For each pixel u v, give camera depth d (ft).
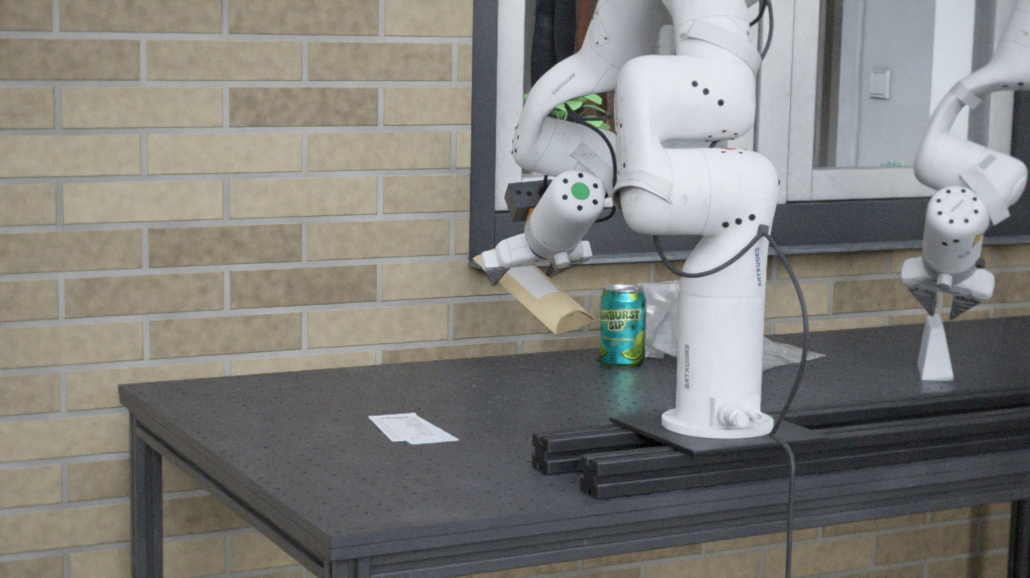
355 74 8.743
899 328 9.820
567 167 7.690
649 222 6.394
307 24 8.599
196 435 7.030
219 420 7.296
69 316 8.303
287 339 8.790
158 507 7.970
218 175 8.516
